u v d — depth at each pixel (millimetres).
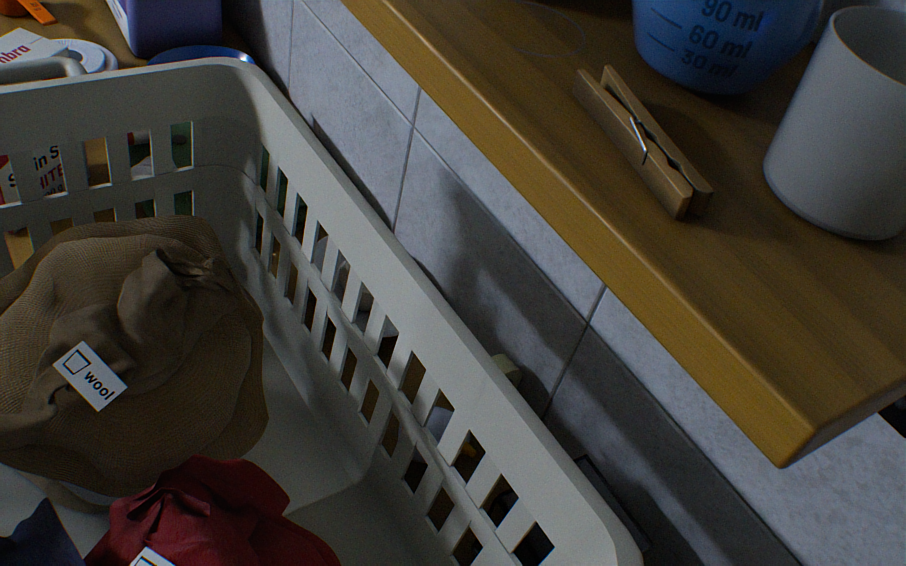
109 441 432
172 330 425
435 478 496
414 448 511
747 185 267
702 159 273
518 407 410
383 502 565
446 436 472
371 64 727
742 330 216
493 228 633
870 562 419
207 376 453
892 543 405
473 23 310
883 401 220
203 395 452
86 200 587
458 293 710
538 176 260
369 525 559
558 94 285
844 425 211
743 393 211
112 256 457
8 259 582
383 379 521
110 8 954
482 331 693
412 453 515
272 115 570
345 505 566
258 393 503
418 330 471
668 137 257
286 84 911
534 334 626
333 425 603
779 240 249
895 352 222
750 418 212
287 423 604
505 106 272
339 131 826
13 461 438
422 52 298
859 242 256
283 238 603
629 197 249
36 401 410
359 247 508
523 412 408
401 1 312
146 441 441
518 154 265
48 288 442
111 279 449
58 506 525
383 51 702
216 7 905
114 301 445
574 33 321
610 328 546
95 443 434
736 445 477
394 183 755
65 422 421
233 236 674
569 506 392
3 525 510
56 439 435
